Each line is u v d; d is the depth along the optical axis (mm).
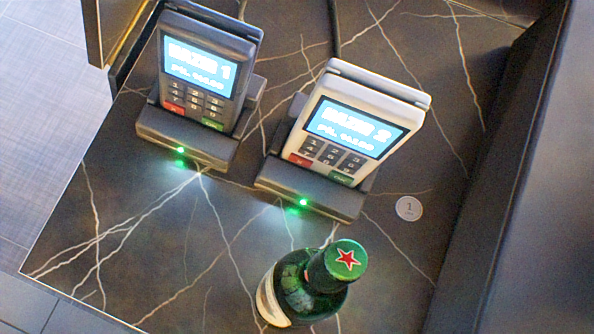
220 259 539
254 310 524
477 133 585
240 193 561
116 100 593
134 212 553
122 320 520
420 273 537
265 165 533
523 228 440
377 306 527
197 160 561
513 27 628
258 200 559
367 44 618
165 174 567
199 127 545
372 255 542
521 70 556
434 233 550
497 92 593
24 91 1611
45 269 534
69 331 1398
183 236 546
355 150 461
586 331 415
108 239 544
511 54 602
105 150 574
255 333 517
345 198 523
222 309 524
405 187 565
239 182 565
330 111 422
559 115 472
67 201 556
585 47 494
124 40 612
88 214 552
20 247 1465
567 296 423
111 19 541
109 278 532
